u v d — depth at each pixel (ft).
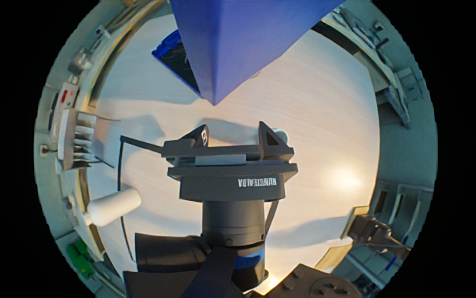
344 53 0.976
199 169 0.298
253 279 0.191
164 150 0.332
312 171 0.944
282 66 0.952
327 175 0.945
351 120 0.957
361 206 0.934
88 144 0.594
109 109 0.924
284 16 0.177
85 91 0.773
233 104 0.941
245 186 0.284
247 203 0.283
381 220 1.869
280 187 0.276
